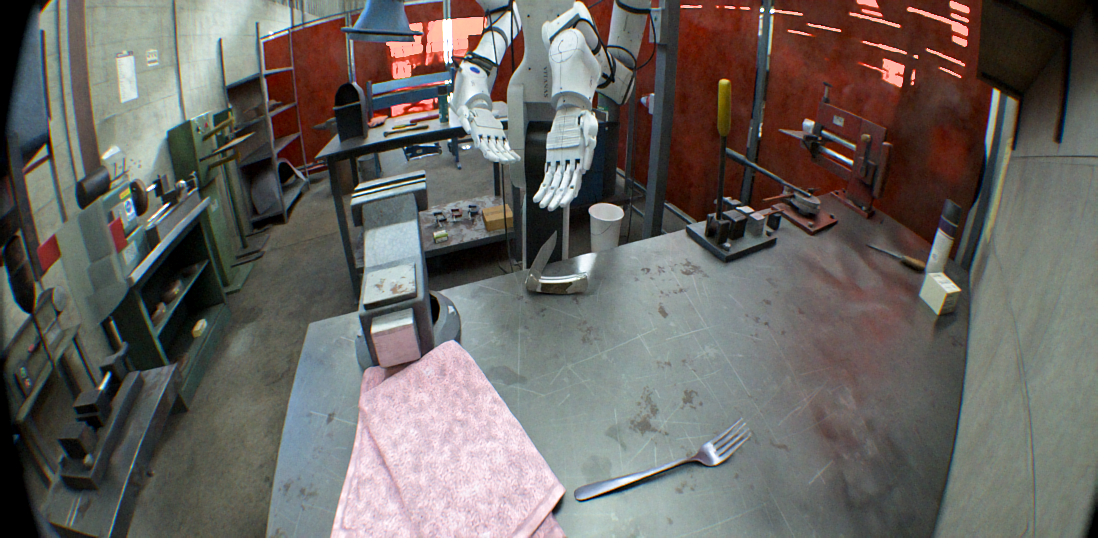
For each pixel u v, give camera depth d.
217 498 0.823
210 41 1.822
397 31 1.017
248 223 2.809
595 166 2.788
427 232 2.362
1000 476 0.094
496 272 2.397
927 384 0.345
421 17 8.692
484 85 0.745
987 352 0.251
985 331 0.295
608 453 0.347
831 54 11.653
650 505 0.297
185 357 1.220
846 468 0.286
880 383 0.374
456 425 0.330
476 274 2.371
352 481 0.284
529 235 0.959
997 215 0.409
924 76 2.873
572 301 0.560
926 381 0.351
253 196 2.819
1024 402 0.093
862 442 0.306
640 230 2.957
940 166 2.607
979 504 0.112
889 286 0.588
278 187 2.892
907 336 0.446
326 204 3.452
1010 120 0.370
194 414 1.082
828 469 0.292
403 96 3.754
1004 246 0.295
